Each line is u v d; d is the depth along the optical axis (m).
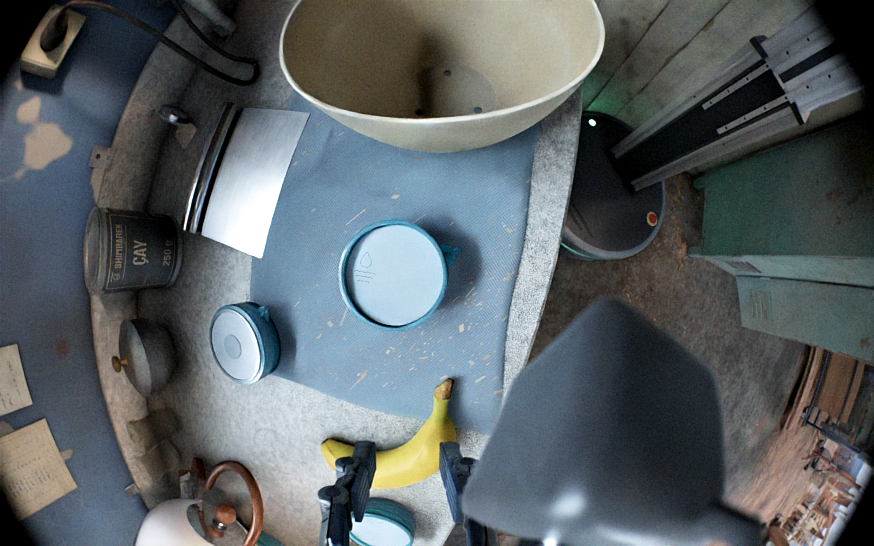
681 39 0.323
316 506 0.259
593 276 1.021
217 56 0.233
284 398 0.248
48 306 0.107
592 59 0.088
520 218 0.212
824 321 0.266
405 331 0.228
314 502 0.259
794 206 0.320
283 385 0.247
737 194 0.614
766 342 0.888
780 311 0.533
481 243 0.216
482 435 0.229
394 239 0.199
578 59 0.113
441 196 0.217
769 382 0.887
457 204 0.216
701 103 0.303
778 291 0.536
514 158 0.208
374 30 0.160
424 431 0.211
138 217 0.189
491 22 0.157
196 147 0.243
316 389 0.241
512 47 0.166
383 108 0.196
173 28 0.152
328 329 0.236
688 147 0.416
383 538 0.226
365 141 0.220
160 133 0.236
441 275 0.197
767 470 0.870
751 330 0.910
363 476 0.121
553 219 0.210
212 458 0.277
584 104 0.849
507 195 0.211
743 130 0.239
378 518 0.215
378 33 0.164
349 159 0.223
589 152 0.746
